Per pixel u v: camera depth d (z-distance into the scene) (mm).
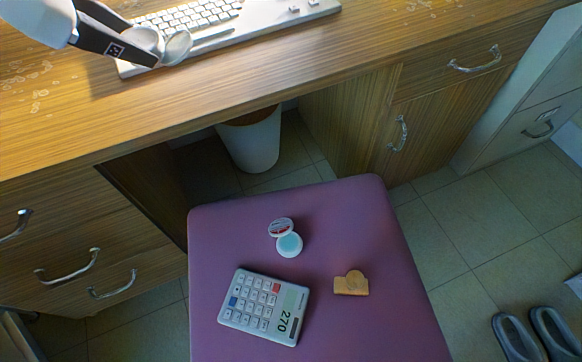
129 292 940
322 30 562
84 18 298
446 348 549
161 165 1006
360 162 986
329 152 1239
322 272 611
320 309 575
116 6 611
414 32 554
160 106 477
